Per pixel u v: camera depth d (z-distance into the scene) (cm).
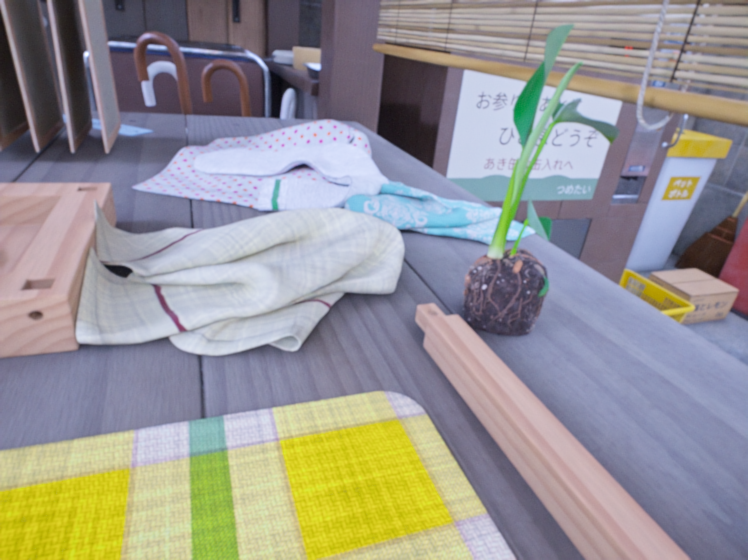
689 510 20.2
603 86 38.2
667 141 161.7
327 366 26.4
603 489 18.2
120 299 29.3
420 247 42.7
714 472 22.2
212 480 19.0
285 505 18.3
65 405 22.0
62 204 34.5
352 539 17.4
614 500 17.8
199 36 156.2
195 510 17.8
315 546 17.0
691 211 265.6
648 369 29.1
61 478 18.4
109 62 63.1
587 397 26.2
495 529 18.3
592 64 39.7
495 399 22.3
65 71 52.6
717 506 20.5
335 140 58.7
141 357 25.6
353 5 89.2
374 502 18.8
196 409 22.6
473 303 30.9
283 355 26.9
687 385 28.1
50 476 18.5
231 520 17.6
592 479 18.6
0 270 30.2
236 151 57.6
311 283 30.1
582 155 152.6
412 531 17.9
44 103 57.2
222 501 18.2
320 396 24.2
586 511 17.5
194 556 16.3
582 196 160.3
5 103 54.1
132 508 17.6
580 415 24.8
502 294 29.7
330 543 17.2
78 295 26.3
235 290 31.6
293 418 22.4
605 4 38.1
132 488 18.4
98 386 23.3
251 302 29.6
